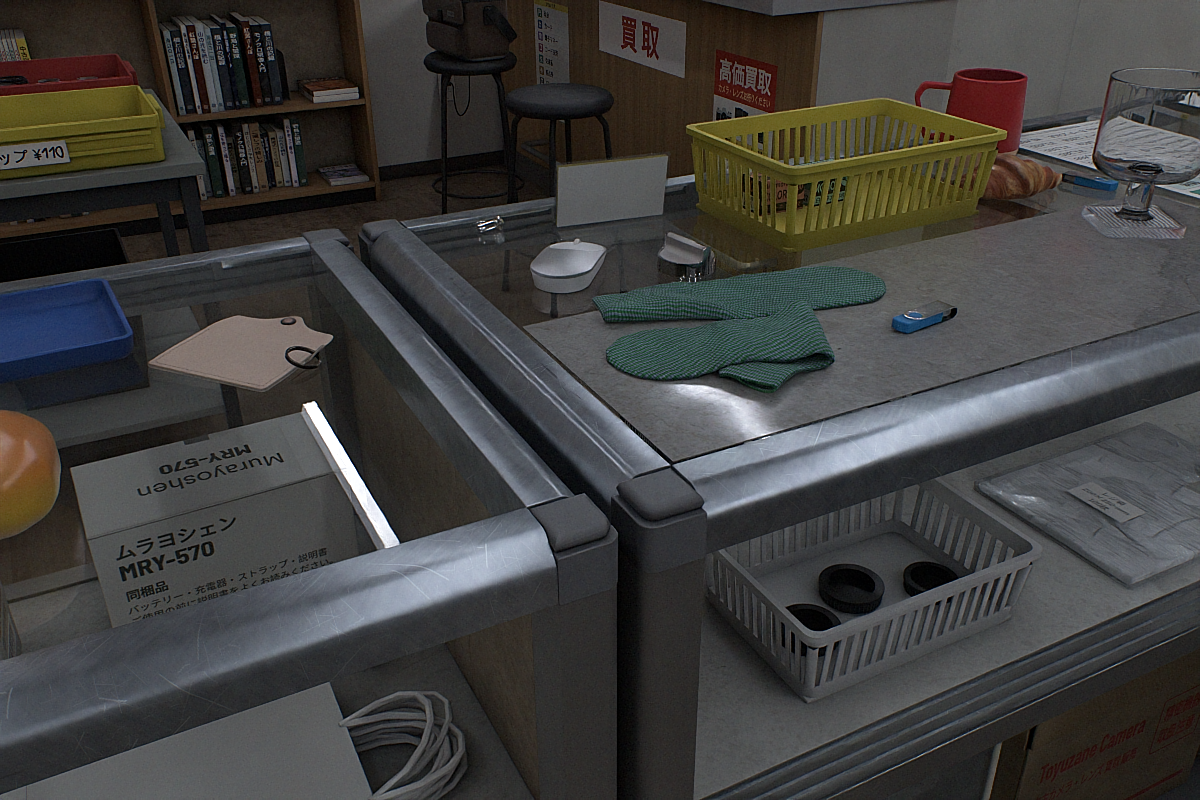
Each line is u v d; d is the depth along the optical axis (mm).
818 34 2618
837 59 2677
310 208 4070
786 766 852
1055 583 1059
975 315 858
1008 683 935
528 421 746
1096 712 1264
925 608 1019
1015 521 1154
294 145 3995
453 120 4455
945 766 893
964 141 1020
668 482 635
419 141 4424
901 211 1034
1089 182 1162
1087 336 820
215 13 3860
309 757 821
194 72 3704
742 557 1043
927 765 879
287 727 849
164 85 3647
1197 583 1065
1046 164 3762
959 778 1151
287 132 3967
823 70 2671
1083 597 1040
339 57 4124
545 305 3230
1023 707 915
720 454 665
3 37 3443
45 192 1916
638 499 621
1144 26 3311
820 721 895
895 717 899
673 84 3255
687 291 888
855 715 901
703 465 653
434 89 4362
